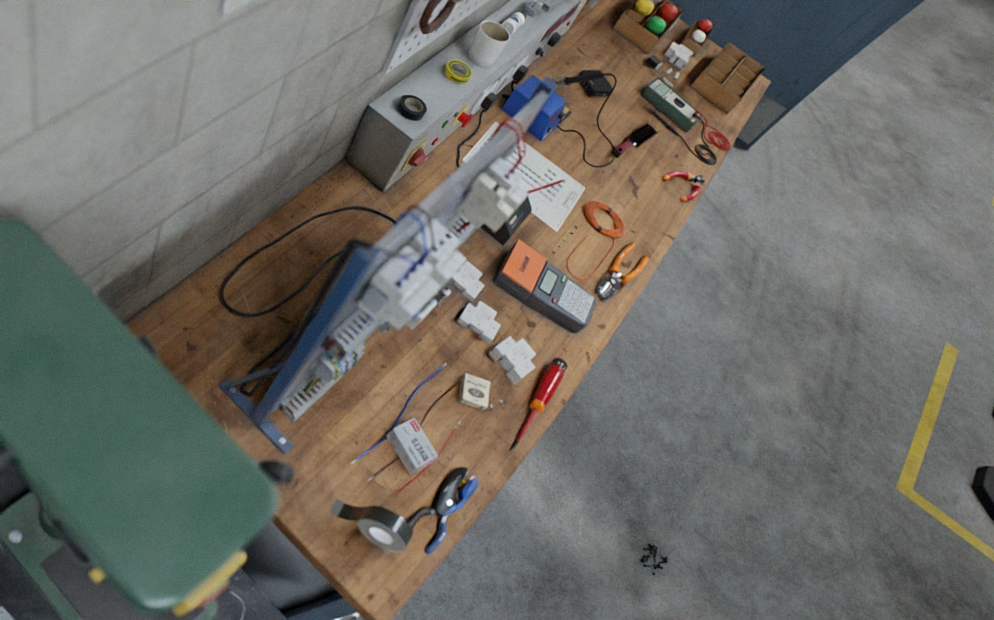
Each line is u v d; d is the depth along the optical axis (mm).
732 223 2794
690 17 2935
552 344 1456
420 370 1423
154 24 818
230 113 1120
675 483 2155
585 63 1975
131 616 992
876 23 2397
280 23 1019
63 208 981
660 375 2382
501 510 2127
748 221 2804
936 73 3502
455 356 1440
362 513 1221
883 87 3404
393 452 1329
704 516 2087
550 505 2130
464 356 1440
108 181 1012
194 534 650
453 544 1230
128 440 698
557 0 1800
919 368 2400
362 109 1563
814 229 2792
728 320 2515
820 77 2641
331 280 955
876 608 1911
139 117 945
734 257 2689
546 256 1582
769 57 2756
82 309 775
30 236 823
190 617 1183
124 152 984
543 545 2060
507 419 1363
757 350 2440
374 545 1233
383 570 1208
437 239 975
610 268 1555
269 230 1602
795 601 1926
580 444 2243
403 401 1386
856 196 2918
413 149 1579
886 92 3380
